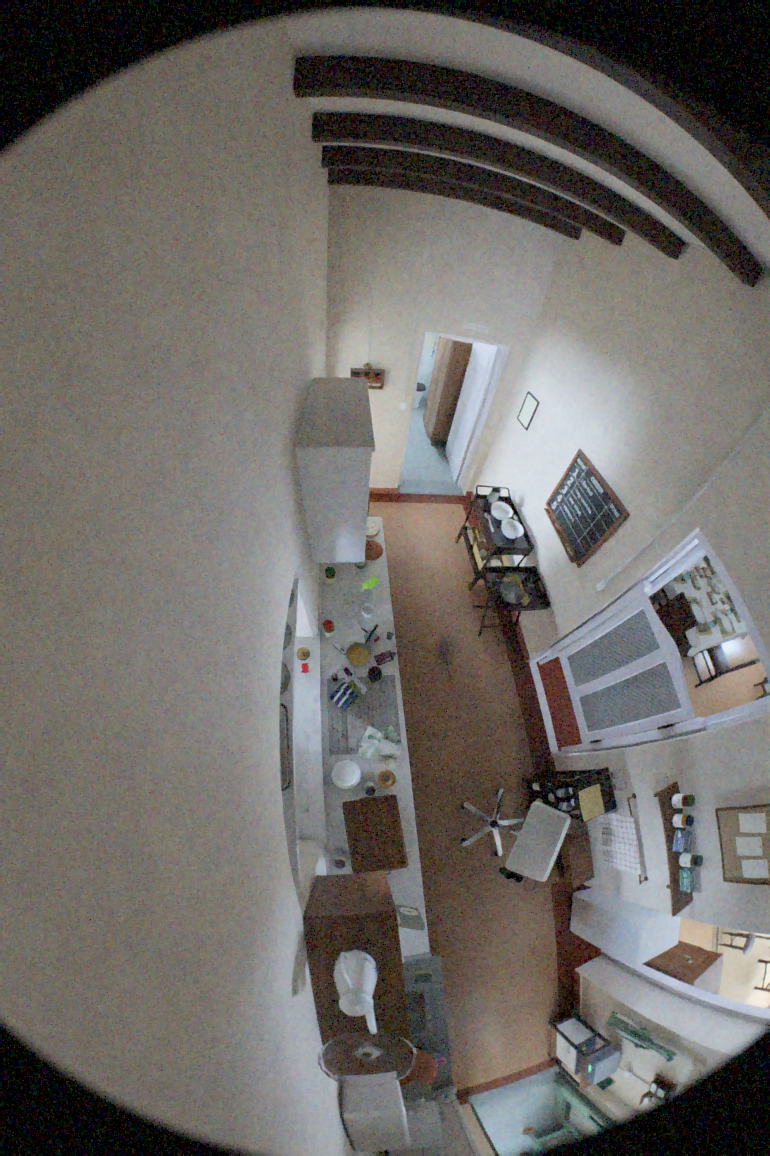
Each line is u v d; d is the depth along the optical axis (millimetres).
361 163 712
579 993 1007
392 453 3436
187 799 252
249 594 559
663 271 798
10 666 91
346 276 1750
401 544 3524
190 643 318
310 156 490
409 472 4280
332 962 494
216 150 121
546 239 1406
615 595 1735
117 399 168
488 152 475
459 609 3138
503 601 2474
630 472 1514
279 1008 240
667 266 756
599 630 1895
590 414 1765
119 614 196
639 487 1463
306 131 346
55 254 56
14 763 79
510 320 2103
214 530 396
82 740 136
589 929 1275
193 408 299
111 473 178
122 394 172
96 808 129
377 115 345
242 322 398
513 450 2911
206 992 131
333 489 1253
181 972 121
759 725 709
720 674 2472
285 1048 172
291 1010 274
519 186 782
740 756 767
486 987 1212
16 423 84
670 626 2545
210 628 378
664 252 689
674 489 1216
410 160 703
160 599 260
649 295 966
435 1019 704
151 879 154
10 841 56
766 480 691
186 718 288
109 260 100
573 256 1374
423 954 1003
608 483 1718
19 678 96
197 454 327
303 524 1324
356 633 1924
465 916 1611
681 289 758
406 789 1456
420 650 2855
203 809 280
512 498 3039
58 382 106
